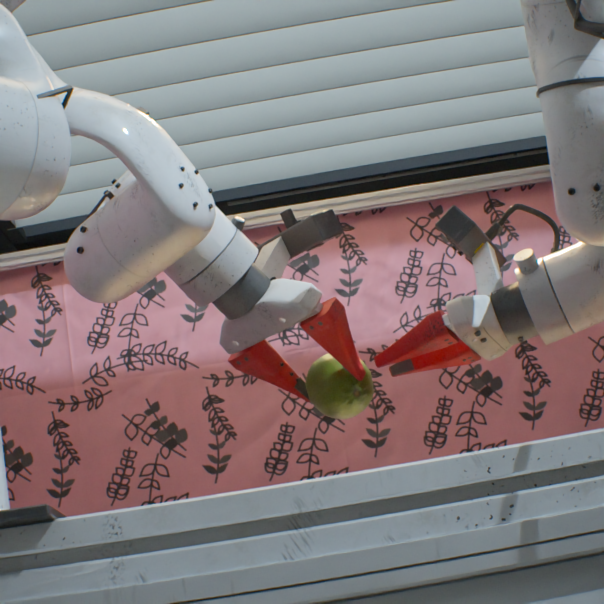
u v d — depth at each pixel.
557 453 0.664
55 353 1.946
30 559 0.665
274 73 3.765
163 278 1.973
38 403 1.925
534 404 1.898
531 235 1.971
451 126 4.126
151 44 3.360
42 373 1.938
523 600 0.642
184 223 1.070
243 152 4.136
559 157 1.089
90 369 1.937
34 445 1.908
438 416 1.898
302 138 4.134
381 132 4.127
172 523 0.661
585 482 0.659
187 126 3.952
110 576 0.655
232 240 1.186
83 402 1.923
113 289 1.116
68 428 1.913
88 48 3.365
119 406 1.920
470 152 4.457
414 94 3.932
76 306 1.965
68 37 3.390
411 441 1.890
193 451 1.897
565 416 1.891
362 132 4.129
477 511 0.657
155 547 0.665
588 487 0.659
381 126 4.129
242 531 0.666
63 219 4.343
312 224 1.226
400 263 1.966
